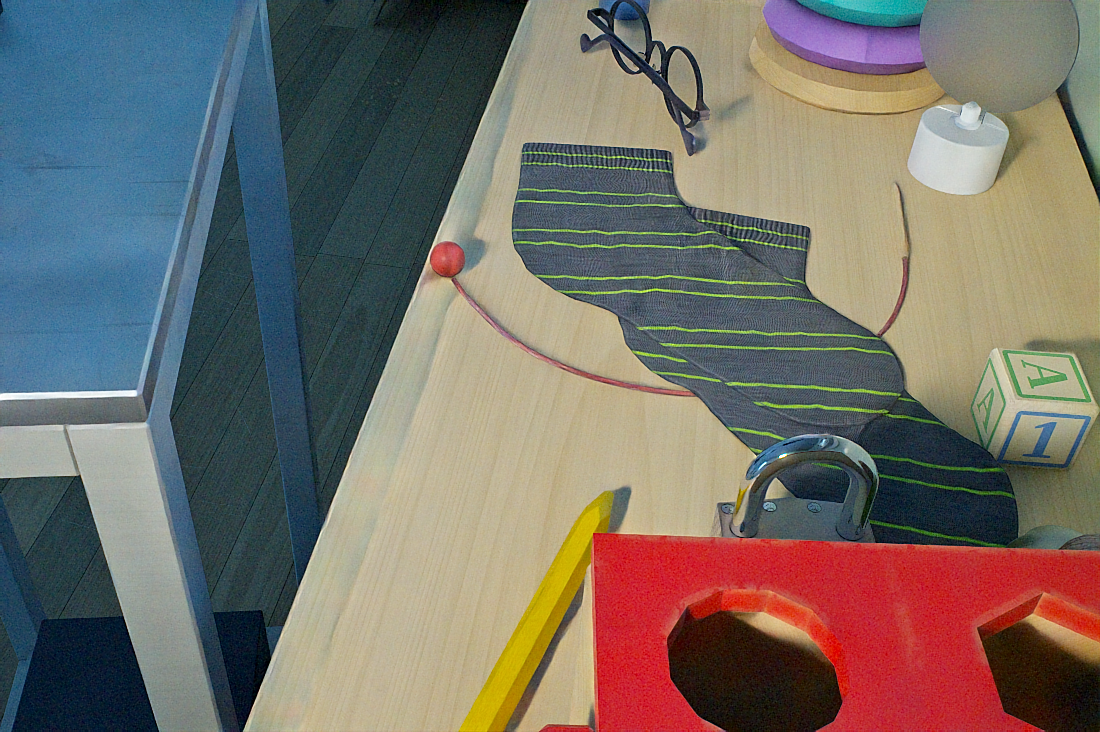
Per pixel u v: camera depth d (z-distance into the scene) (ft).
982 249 1.923
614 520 1.436
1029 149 2.183
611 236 1.878
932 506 1.469
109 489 1.493
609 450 1.528
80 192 1.707
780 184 2.044
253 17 2.471
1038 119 2.274
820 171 2.084
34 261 1.577
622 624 0.842
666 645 0.830
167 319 1.550
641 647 0.828
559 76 2.308
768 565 0.890
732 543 0.905
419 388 1.600
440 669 1.263
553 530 1.419
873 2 2.138
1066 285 1.858
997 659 0.972
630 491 1.474
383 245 6.643
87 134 1.830
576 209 1.936
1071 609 0.879
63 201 1.688
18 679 3.907
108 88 1.944
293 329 3.153
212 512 5.080
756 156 2.113
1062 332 1.766
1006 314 1.793
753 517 1.220
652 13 2.552
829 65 2.223
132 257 1.594
